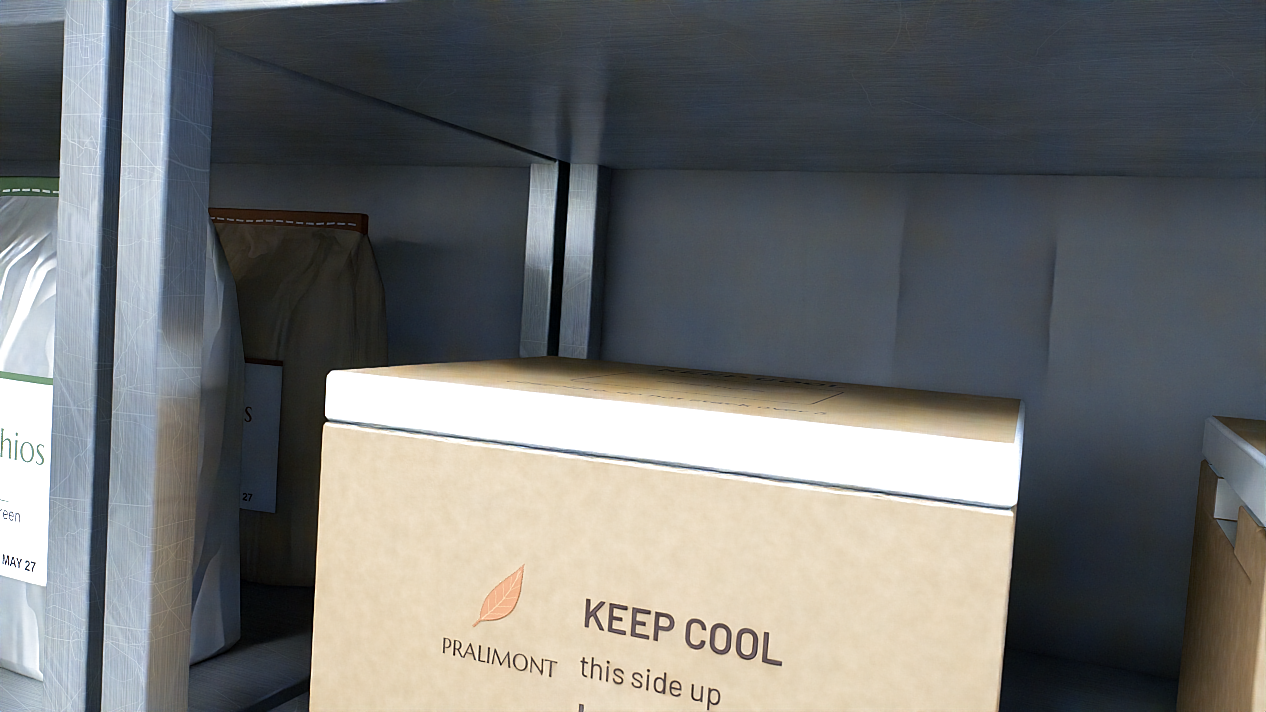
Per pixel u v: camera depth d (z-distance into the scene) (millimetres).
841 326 849
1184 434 754
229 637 676
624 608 441
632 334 922
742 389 547
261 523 830
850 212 843
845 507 405
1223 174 718
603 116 651
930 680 395
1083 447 781
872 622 402
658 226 909
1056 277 785
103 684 487
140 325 471
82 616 492
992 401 578
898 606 399
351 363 858
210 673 645
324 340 825
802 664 413
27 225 666
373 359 883
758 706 421
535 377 536
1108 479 775
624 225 922
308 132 814
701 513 427
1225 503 515
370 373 496
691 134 699
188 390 487
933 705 395
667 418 431
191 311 484
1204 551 533
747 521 420
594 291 906
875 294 838
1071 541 786
